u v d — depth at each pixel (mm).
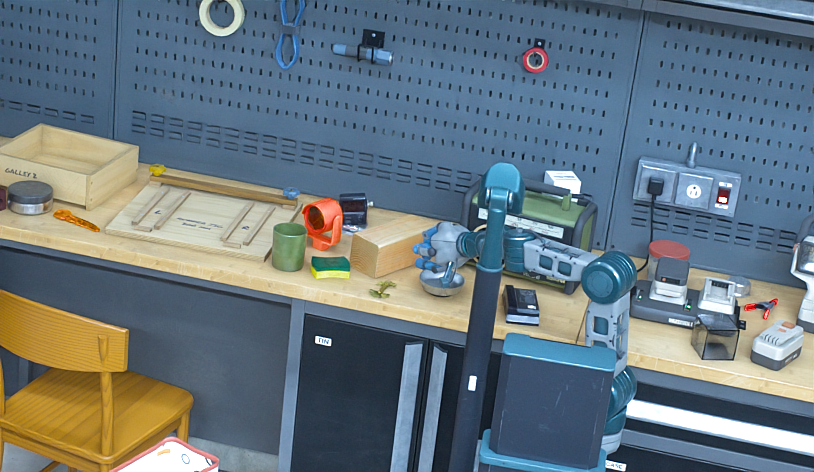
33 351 3807
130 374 4289
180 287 4530
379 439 3876
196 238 3894
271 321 4502
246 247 3877
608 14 3980
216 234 3928
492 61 4010
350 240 4023
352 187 4224
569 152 4050
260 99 4193
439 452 3850
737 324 3788
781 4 3584
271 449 4658
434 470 3872
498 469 3188
